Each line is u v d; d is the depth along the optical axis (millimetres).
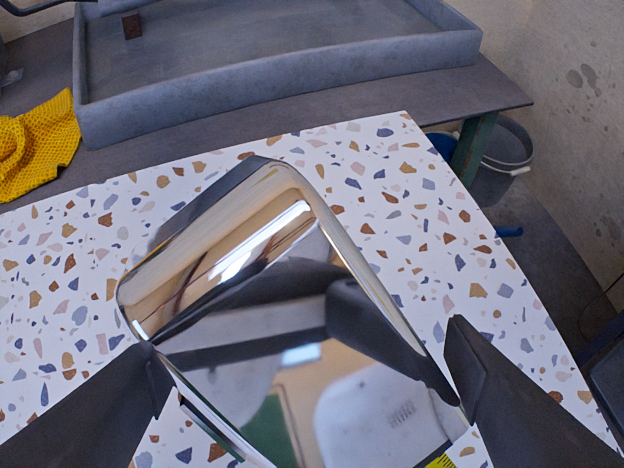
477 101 652
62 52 730
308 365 96
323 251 92
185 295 89
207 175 402
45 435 68
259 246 89
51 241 356
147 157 559
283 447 99
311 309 94
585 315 1335
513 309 331
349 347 97
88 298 327
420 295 337
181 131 588
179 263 91
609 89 1128
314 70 611
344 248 93
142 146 571
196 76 549
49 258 346
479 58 734
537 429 72
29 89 663
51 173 517
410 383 103
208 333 90
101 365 296
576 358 956
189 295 89
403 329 100
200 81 555
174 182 397
